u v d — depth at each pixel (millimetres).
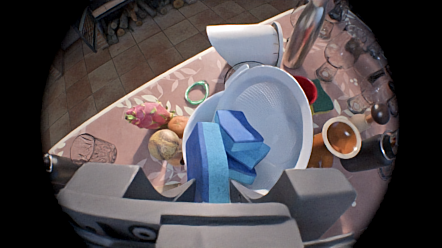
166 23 1739
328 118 436
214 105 365
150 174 411
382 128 412
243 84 312
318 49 529
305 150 181
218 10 1764
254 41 383
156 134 305
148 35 1686
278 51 409
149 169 416
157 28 1719
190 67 521
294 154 284
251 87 316
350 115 435
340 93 462
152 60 1540
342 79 480
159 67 1500
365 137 408
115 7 1410
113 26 1601
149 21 1782
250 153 285
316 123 433
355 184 367
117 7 1405
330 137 278
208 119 386
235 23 1660
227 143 280
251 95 337
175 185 366
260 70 264
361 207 345
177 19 1751
